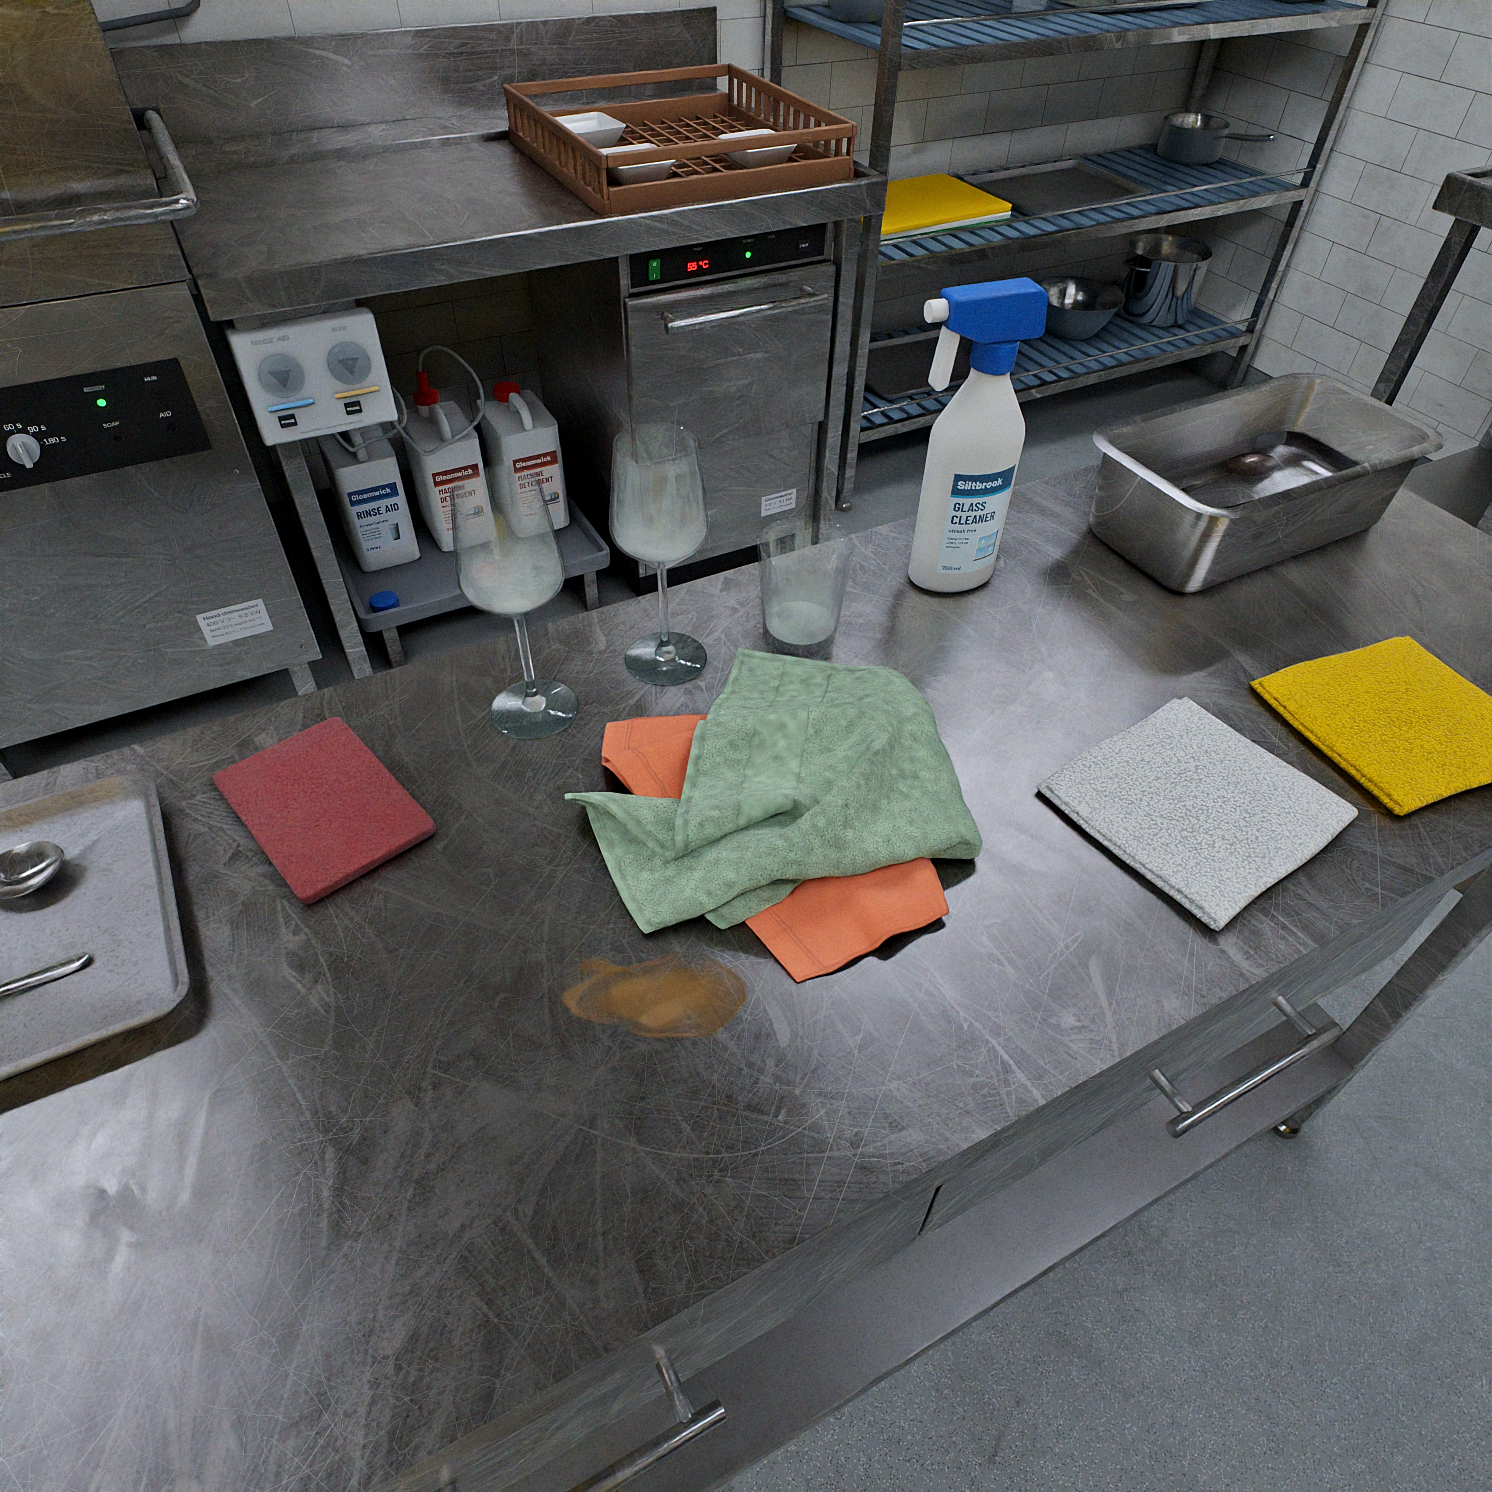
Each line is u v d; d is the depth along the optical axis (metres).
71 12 1.213
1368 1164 1.482
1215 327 2.936
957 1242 1.171
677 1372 0.625
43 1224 0.527
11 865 0.676
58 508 1.560
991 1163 0.670
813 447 2.281
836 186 1.840
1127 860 0.710
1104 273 3.275
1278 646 0.894
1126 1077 0.699
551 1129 0.570
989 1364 1.287
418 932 0.660
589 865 0.702
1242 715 0.829
